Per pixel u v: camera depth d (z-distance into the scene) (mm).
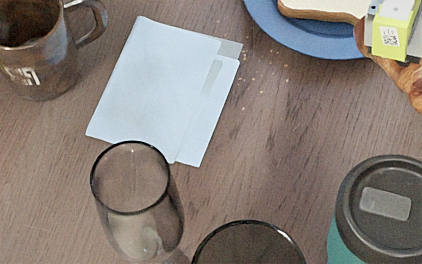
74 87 775
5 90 777
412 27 494
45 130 754
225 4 815
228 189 718
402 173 536
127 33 803
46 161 738
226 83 767
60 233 704
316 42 770
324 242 690
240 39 794
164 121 748
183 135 741
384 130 739
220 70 774
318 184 716
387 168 538
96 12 740
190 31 799
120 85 767
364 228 519
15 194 724
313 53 761
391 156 534
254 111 755
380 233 517
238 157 732
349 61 777
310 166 725
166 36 795
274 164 728
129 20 810
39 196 722
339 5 779
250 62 781
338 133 740
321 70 773
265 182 719
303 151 733
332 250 572
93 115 754
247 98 762
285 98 760
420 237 515
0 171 735
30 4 750
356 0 782
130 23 809
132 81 770
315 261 683
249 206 709
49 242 701
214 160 732
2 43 762
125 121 750
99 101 767
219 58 781
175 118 749
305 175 721
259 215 705
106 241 699
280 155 732
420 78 572
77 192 722
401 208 521
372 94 758
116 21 810
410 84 579
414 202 527
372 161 533
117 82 767
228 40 792
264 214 705
